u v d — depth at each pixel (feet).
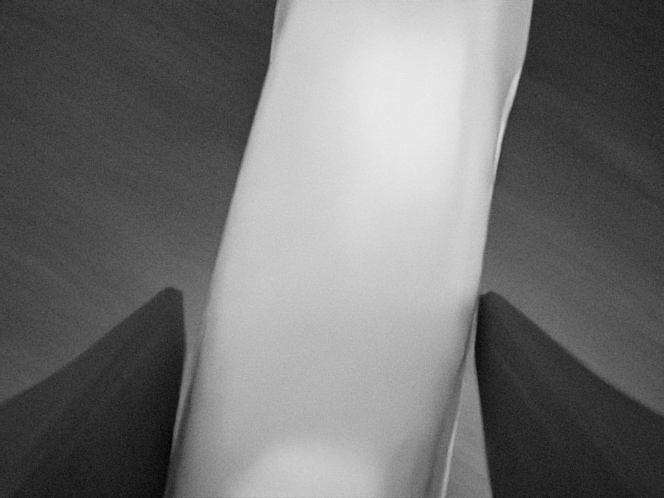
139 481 0.242
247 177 0.306
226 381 0.250
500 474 0.262
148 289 0.567
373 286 0.273
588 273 0.571
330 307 0.267
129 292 0.566
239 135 0.610
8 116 0.616
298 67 0.296
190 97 0.622
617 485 0.165
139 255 0.576
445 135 0.289
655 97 0.622
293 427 0.236
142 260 0.575
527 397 0.231
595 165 0.601
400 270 0.277
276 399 0.242
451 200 0.289
